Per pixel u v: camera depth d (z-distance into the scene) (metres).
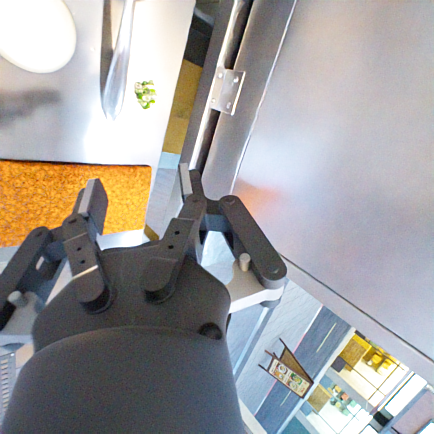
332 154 0.292
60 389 0.065
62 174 0.300
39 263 1.285
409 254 0.245
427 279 0.236
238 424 0.076
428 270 0.235
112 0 0.257
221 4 0.373
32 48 0.192
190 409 0.066
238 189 0.397
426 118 0.230
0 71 0.232
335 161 0.291
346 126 0.280
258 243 0.122
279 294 0.117
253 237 0.125
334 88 0.286
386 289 0.261
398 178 0.248
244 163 0.385
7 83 0.239
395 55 0.244
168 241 0.123
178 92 0.842
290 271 0.342
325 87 0.293
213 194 0.437
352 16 0.268
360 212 0.275
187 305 0.105
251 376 4.964
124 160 0.347
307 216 0.319
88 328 0.103
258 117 0.362
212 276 0.115
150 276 0.107
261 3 0.347
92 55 0.269
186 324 0.100
